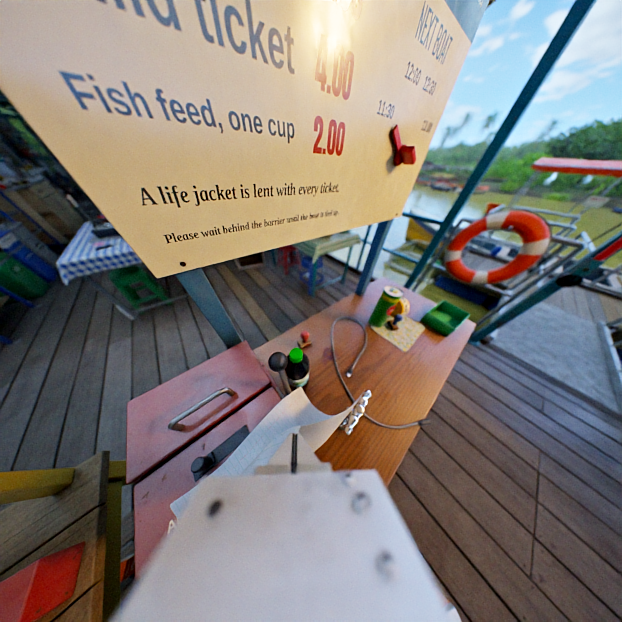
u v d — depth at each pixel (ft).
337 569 0.167
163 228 0.615
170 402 0.909
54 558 0.820
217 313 1.045
